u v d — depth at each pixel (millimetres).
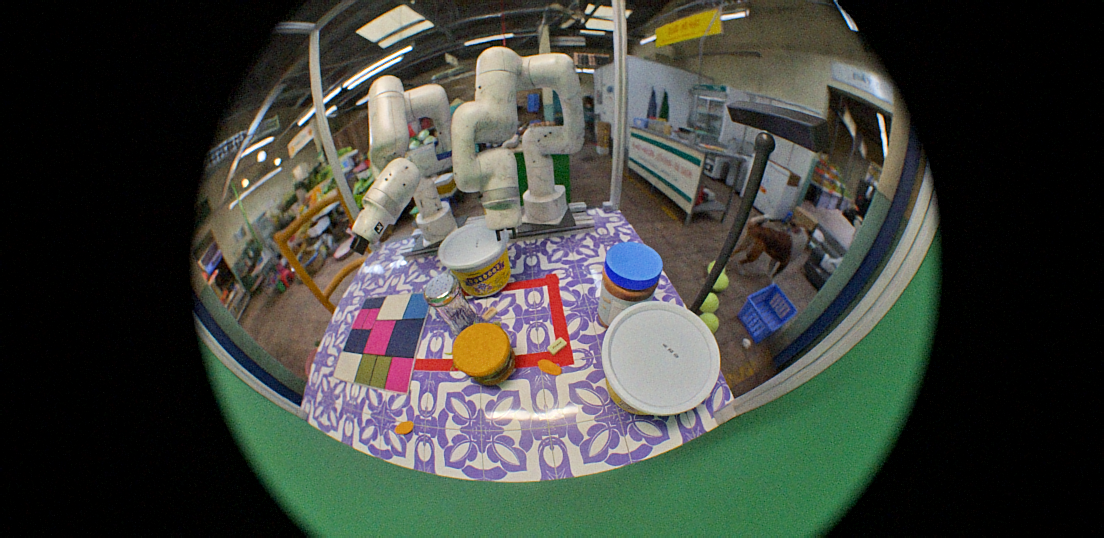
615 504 80
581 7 3167
